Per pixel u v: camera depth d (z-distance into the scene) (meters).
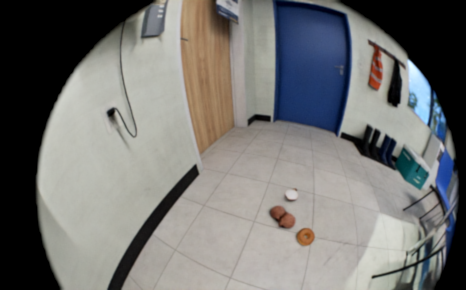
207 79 0.834
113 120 0.262
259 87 1.422
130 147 0.391
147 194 0.545
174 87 0.474
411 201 0.641
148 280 0.418
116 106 0.246
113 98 0.217
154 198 0.595
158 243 0.568
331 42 0.617
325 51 0.780
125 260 0.407
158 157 0.562
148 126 0.443
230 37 0.712
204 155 1.131
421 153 0.684
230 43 0.778
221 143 1.280
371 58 0.418
